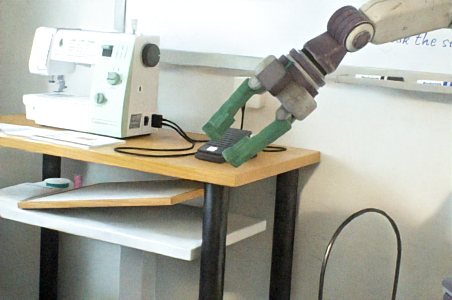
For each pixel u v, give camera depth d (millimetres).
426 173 2334
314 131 2490
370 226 2430
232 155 1157
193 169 2126
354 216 825
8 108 3086
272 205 2582
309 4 2425
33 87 3017
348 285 2481
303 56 1193
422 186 2343
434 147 2316
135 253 2477
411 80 2292
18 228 3116
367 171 2419
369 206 2426
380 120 2386
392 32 1182
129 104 2466
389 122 2373
